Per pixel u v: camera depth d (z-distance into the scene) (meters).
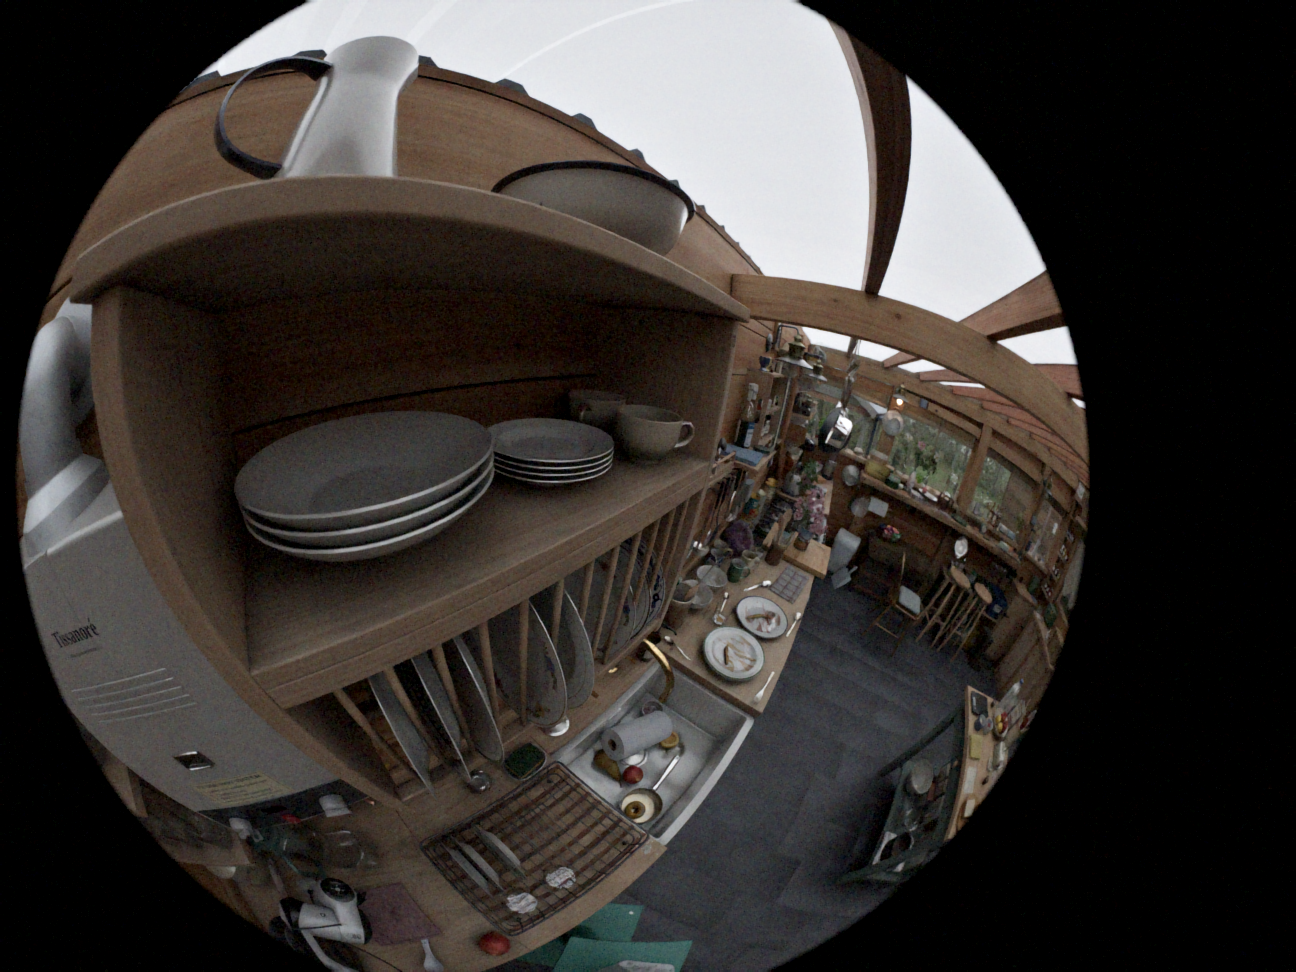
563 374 0.516
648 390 0.490
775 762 1.159
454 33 0.103
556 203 0.215
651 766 0.864
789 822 0.756
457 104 0.213
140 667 0.073
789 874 0.424
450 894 0.295
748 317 0.359
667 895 0.559
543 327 0.455
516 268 0.216
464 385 0.428
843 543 2.576
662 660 0.706
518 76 0.217
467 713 0.363
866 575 2.295
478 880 0.288
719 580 1.401
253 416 0.241
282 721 0.127
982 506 1.264
